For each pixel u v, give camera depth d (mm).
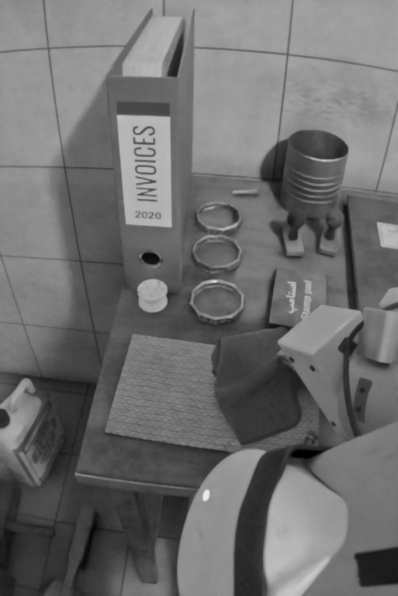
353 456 190
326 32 720
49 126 906
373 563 147
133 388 619
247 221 842
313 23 712
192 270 763
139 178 596
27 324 1351
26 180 1003
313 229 831
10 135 925
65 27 758
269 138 880
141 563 964
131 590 1110
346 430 378
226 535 218
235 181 920
